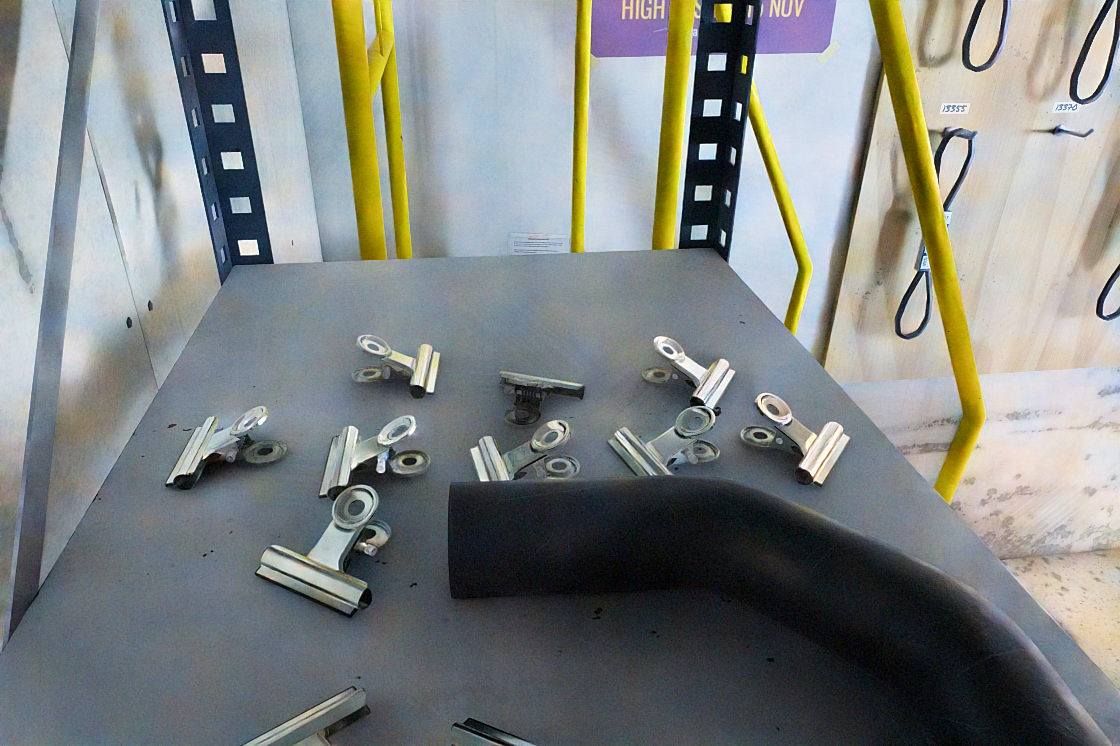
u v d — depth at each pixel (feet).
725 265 2.316
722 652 1.050
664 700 0.982
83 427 1.641
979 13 4.522
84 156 1.718
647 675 1.015
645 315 1.996
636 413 1.580
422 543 1.230
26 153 1.479
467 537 1.041
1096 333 5.961
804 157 4.992
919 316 5.647
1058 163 5.217
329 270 2.232
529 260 2.327
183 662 1.021
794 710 0.972
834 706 0.978
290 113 4.104
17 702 0.964
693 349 1.833
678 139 2.584
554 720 0.954
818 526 1.033
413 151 4.617
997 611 0.918
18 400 1.404
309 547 1.218
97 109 1.793
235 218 2.204
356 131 2.417
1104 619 6.527
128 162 1.952
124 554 1.197
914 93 2.621
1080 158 5.223
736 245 5.221
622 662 1.033
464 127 4.594
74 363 1.618
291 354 1.779
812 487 1.373
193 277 2.397
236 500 1.316
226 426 1.514
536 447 1.349
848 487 1.375
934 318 5.675
